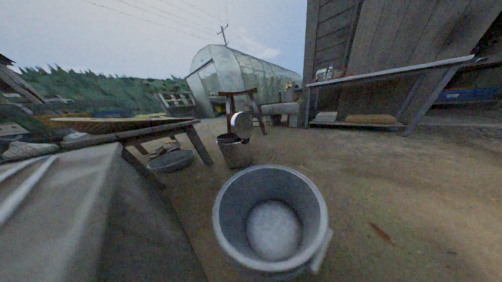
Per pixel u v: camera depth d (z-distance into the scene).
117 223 0.158
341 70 0.914
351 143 0.878
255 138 1.244
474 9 0.712
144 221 0.216
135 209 0.221
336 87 1.403
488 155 0.579
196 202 0.475
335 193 0.449
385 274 0.240
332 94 1.469
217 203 0.251
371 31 0.988
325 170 0.593
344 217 0.359
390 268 0.248
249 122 0.616
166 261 0.185
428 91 0.975
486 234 0.286
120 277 0.111
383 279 0.234
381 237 0.299
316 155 0.753
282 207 0.410
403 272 0.240
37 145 1.123
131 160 0.458
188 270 0.218
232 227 0.263
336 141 0.944
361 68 1.142
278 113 1.516
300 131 1.332
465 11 0.730
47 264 0.066
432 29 0.824
